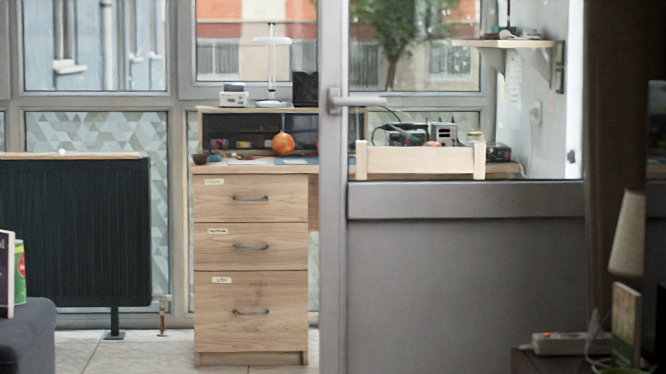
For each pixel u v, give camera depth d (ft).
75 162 15.974
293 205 14.668
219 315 14.776
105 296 16.200
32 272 16.130
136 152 16.341
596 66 9.264
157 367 14.866
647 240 8.088
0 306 10.929
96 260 16.138
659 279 7.842
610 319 9.468
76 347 15.822
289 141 15.602
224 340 14.815
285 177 14.623
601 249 9.457
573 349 9.002
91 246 16.131
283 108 15.872
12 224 16.041
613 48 9.223
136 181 16.045
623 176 9.334
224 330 14.800
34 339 10.771
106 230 16.117
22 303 11.464
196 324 14.774
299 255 14.742
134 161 16.013
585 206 9.803
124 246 16.154
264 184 14.620
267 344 14.848
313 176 16.423
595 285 9.607
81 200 16.054
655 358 7.929
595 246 9.574
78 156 15.925
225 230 14.656
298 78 16.190
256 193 14.627
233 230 14.664
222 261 14.701
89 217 16.085
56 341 16.134
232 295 14.756
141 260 16.188
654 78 9.304
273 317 14.814
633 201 8.422
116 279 16.199
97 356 15.376
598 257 9.474
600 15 9.194
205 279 14.716
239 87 16.076
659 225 7.839
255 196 14.631
